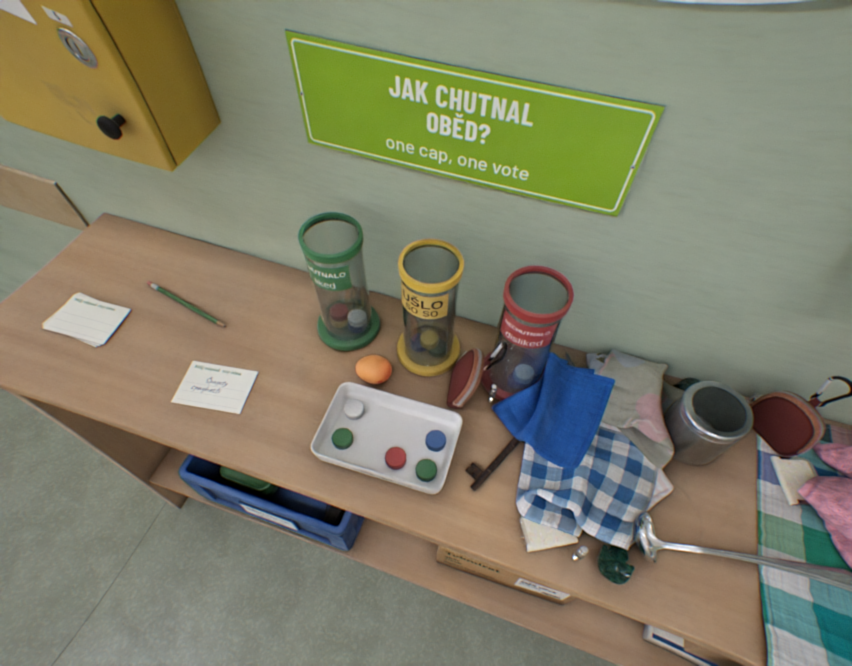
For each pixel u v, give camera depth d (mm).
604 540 638
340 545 1152
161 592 1348
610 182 562
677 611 611
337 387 770
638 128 506
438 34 505
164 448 1309
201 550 1405
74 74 561
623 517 653
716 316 670
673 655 1097
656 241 609
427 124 581
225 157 743
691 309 674
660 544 649
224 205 832
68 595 1348
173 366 786
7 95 629
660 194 560
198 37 602
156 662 1267
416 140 602
